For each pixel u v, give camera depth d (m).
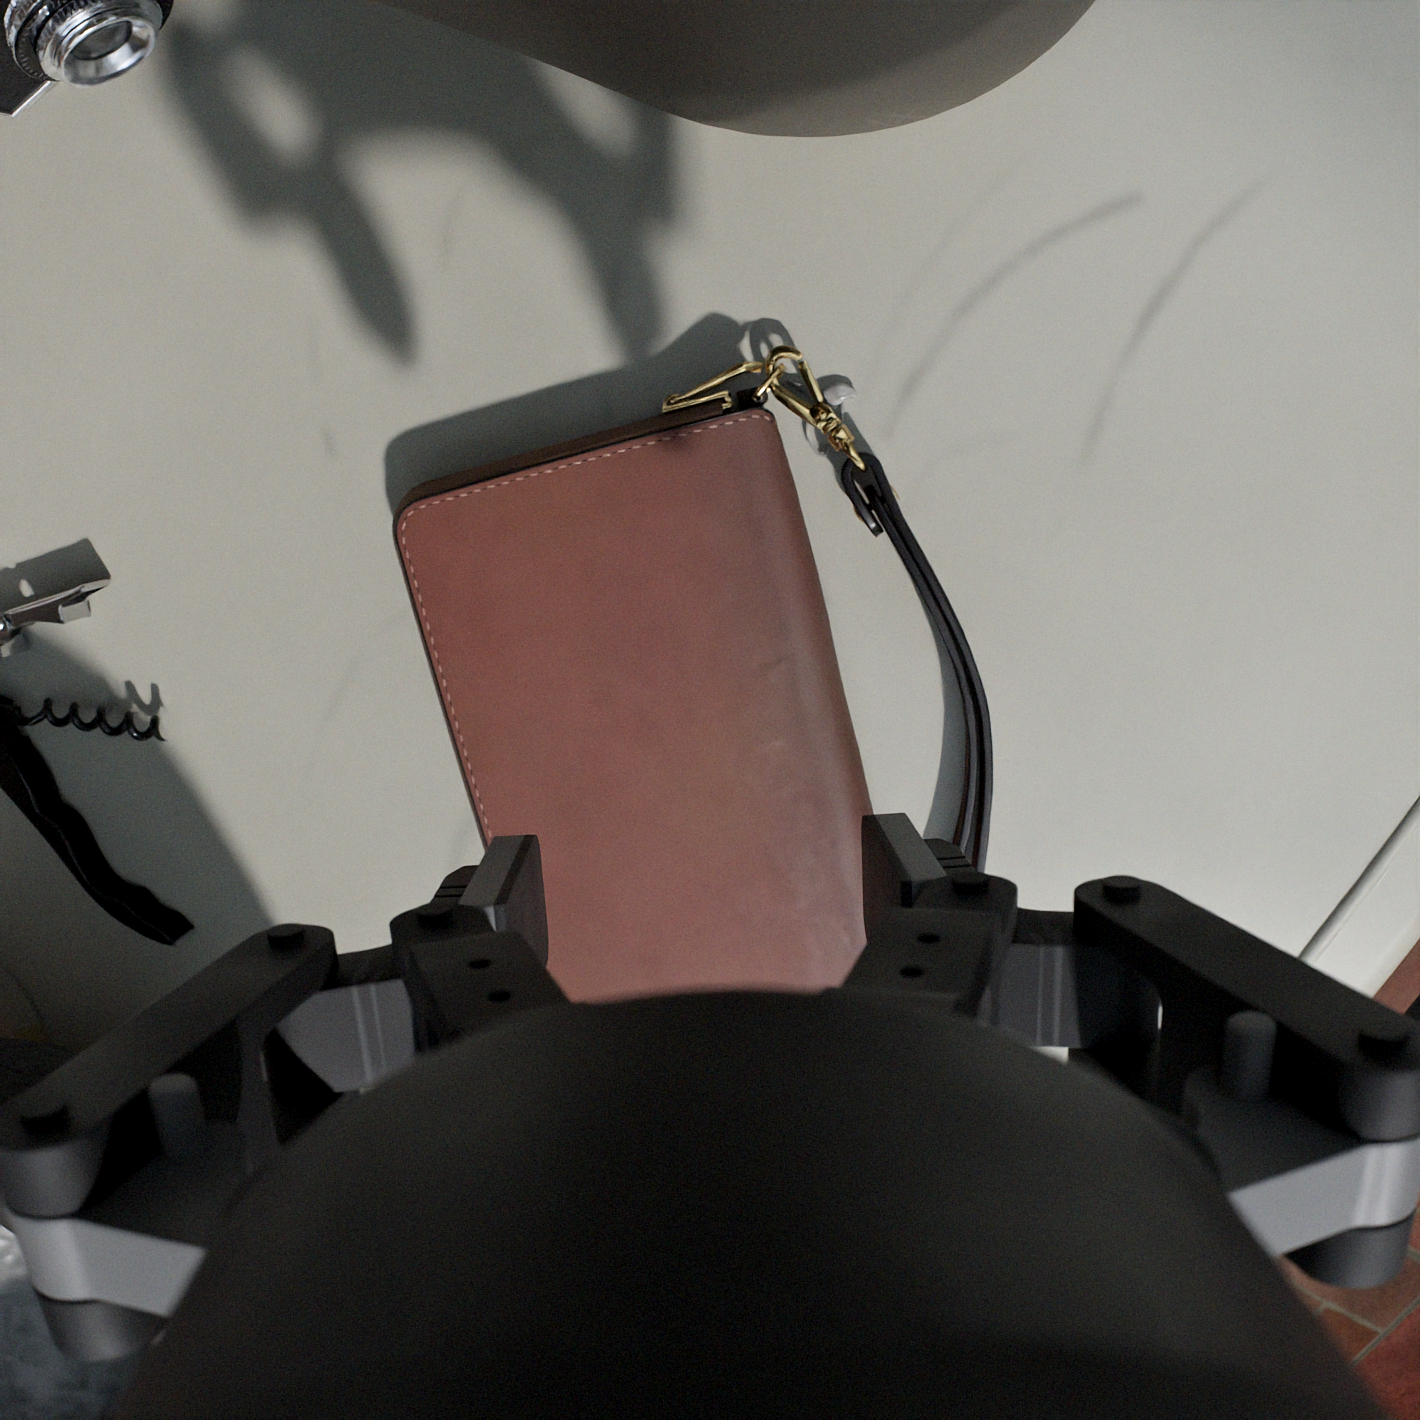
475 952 0.123
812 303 0.282
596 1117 0.050
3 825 0.350
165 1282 0.091
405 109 0.284
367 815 0.329
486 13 0.126
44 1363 0.371
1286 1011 0.106
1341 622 0.280
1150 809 0.298
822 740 0.286
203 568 0.319
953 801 0.305
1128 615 0.288
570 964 0.307
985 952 0.118
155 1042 0.113
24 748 0.338
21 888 0.355
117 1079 0.104
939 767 0.303
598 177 0.282
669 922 0.300
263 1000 0.125
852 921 0.295
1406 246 0.257
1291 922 0.299
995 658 0.295
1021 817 0.303
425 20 0.277
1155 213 0.265
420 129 0.284
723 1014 0.059
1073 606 0.289
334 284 0.296
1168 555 0.283
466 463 0.302
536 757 0.295
